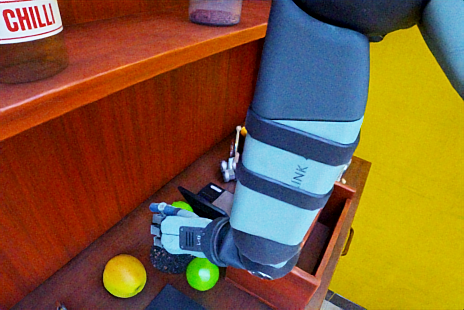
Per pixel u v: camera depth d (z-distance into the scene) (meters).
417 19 0.109
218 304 0.450
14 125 0.159
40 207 0.390
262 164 0.170
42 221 0.402
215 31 0.328
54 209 0.414
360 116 0.130
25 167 0.347
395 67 0.702
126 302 0.437
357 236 1.058
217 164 0.746
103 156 0.463
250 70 0.814
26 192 0.361
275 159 0.163
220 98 0.730
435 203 0.821
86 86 0.192
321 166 0.153
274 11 0.116
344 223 0.613
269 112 0.145
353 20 0.103
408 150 0.791
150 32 0.305
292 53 0.121
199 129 0.703
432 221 0.855
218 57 0.642
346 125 0.133
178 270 0.488
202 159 0.758
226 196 0.632
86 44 0.257
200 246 0.364
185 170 0.716
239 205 0.203
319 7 0.103
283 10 0.112
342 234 0.587
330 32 0.110
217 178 0.702
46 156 0.368
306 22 0.111
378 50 0.705
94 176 0.462
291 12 0.111
